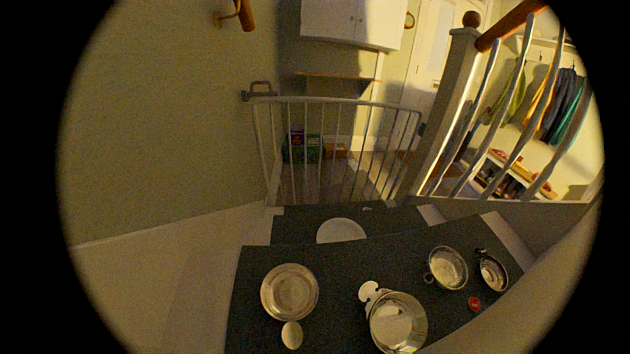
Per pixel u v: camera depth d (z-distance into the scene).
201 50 0.239
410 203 0.831
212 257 0.216
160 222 0.168
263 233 0.472
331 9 0.844
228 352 0.108
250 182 0.622
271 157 1.057
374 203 0.888
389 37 1.003
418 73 1.383
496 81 1.249
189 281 0.172
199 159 0.285
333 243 0.266
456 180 1.513
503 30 0.241
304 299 0.183
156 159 0.169
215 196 0.346
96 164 0.074
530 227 0.241
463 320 0.144
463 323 0.140
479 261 0.212
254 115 0.526
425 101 1.598
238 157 0.502
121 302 0.061
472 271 0.210
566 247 0.091
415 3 0.939
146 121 0.144
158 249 0.145
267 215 0.760
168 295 0.136
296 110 1.486
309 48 1.151
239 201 0.498
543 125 0.763
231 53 0.374
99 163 0.078
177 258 0.178
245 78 0.515
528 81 0.866
